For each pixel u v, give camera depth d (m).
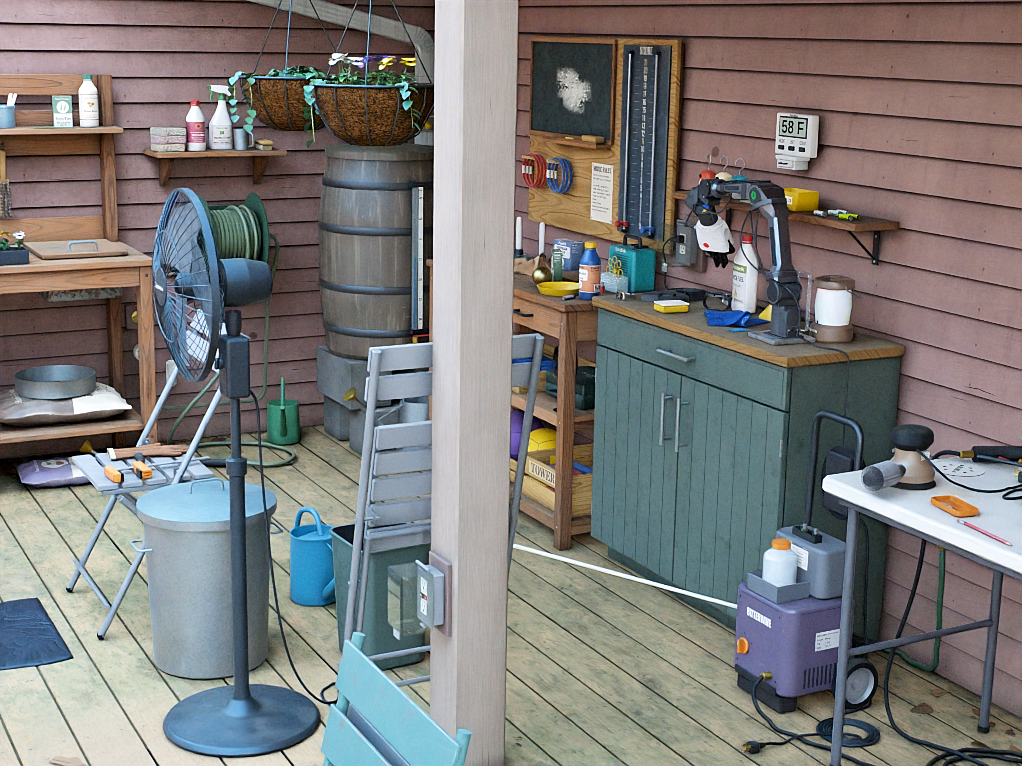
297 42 6.451
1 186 5.904
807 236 4.644
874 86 4.332
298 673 4.220
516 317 5.397
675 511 4.683
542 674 4.244
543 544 5.318
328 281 6.300
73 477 5.986
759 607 4.038
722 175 4.817
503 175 3.359
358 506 3.608
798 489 4.233
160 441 6.526
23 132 5.801
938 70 4.095
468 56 3.261
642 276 5.289
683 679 4.228
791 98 4.654
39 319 6.191
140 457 4.565
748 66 4.826
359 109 3.737
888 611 4.462
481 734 3.639
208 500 4.139
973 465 3.679
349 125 3.778
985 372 4.047
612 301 4.898
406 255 6.182
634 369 4.816
